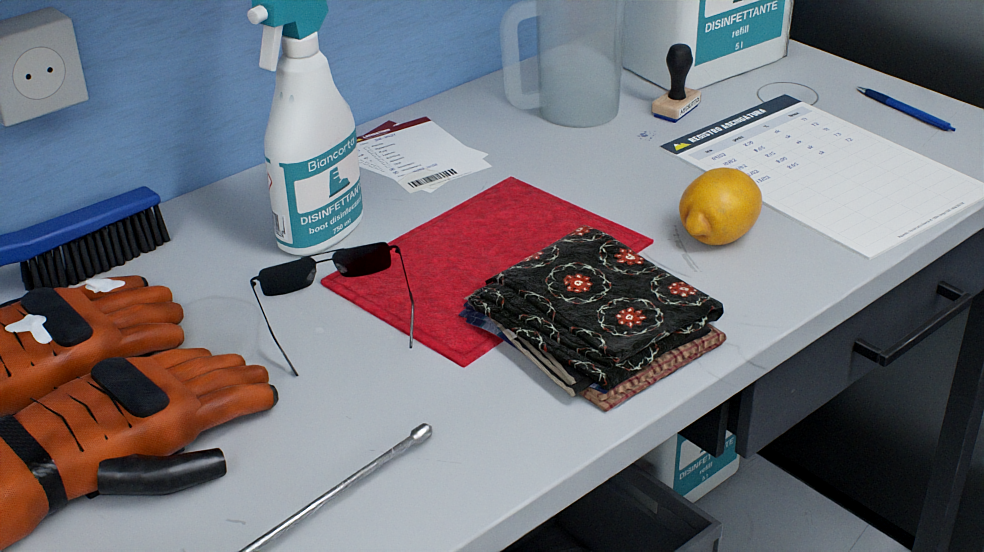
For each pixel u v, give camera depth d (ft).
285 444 3.402
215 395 3.364
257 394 3.422
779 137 4.757
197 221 4.356
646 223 4.295
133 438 3.200
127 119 4.245
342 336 3.797
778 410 4.065
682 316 3.635
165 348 3.710
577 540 6.038
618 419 3.463
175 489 3.197
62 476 3.123
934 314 4.598
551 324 3.648
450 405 3.524
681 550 5.062
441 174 4.588
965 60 5.265
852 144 4.702
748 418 3.974
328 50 4.690
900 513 6.574
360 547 3.087
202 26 4.289
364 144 4.787
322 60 3.905
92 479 3.171
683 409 3.544
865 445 6.573
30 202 4.132
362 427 3.454
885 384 6.303
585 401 3.528
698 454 6.094
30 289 4.021
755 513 6.230
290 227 4.077
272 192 4.042
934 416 6.144
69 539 3.126
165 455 3.289
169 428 3.259
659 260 4.107
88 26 4.011
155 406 3.238
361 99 4.897
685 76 4.867
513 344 3.680
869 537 6.084
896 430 6.368
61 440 3.162
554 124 4.904
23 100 3.820
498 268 4.058
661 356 3.616
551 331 3.621
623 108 5.006
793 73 5.243
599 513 5.804
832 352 4.155
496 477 3.282
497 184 4.502
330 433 3.436
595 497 5.777
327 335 3.802
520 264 3.876
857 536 6.091
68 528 3.157
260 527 3.149
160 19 4.171
